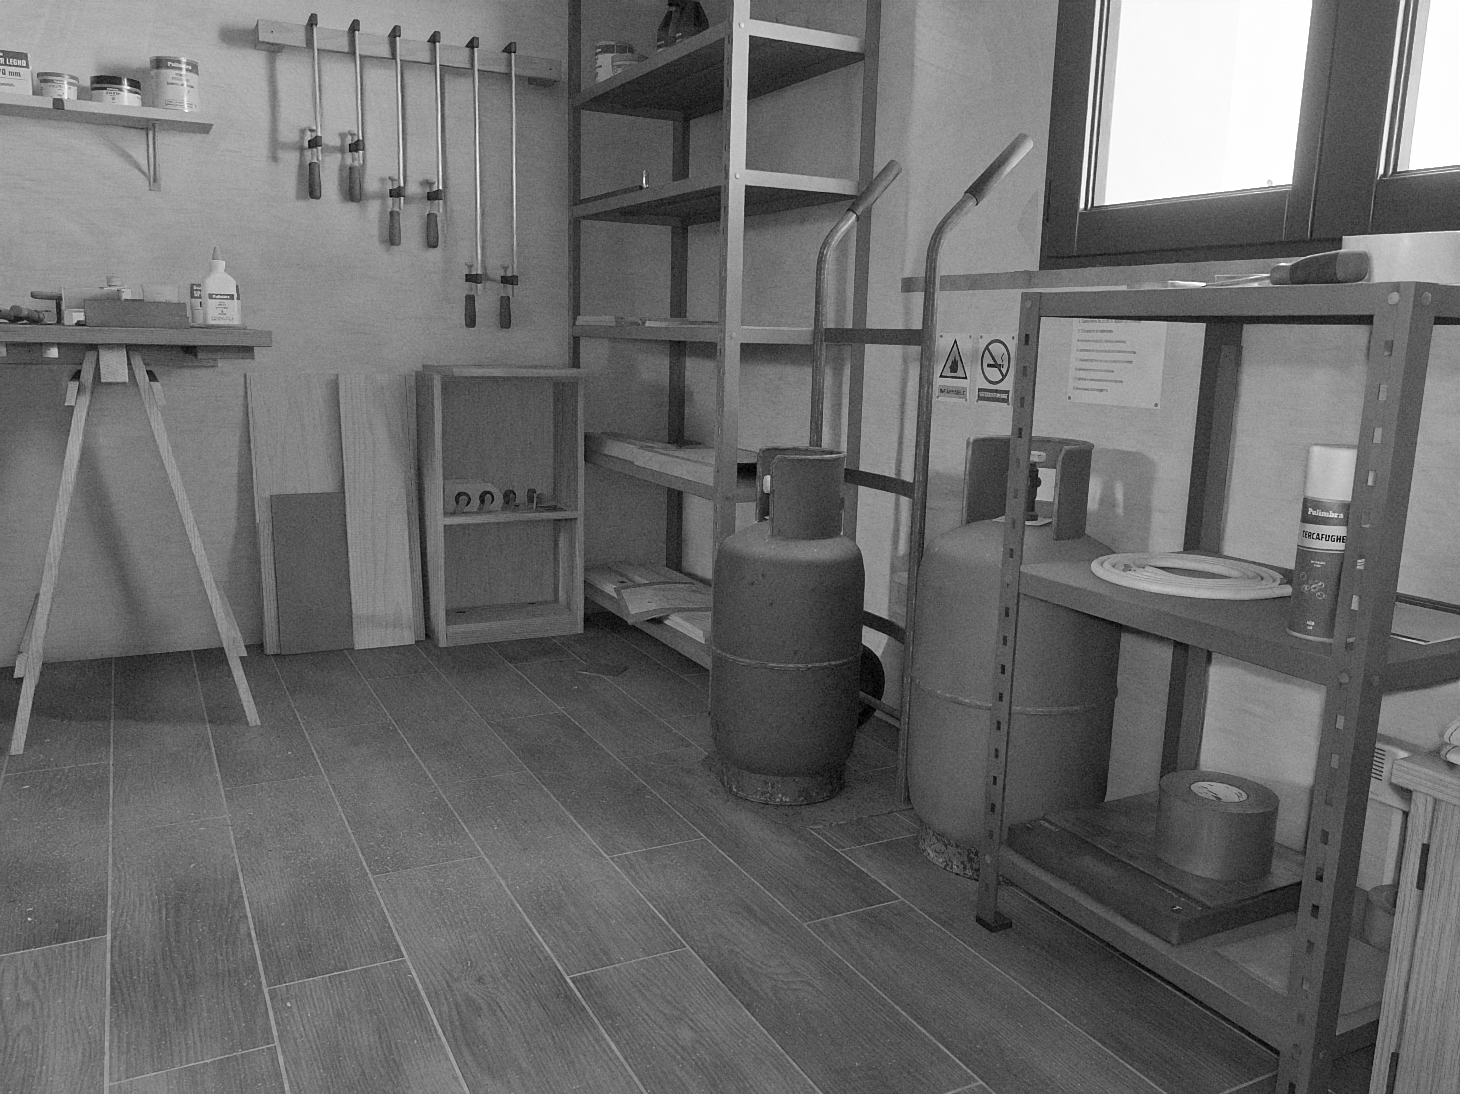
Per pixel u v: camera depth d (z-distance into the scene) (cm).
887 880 176.9
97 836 184.7
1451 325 139.1
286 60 277.0
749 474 266.3
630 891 171.2
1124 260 206.9
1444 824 103.9
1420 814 105.8
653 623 276.7
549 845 185.8
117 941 153.7
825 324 219.0
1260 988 127.8
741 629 197.4
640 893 170.9
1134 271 181.8
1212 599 138.1
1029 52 220.9
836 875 178.1
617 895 169.9
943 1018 141.3
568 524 316.9
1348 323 148.7
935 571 174.6
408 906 165.0
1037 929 163.3
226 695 255.8
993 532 173.6
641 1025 138.2
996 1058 133.7
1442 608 135.3
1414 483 144.3
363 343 296.6
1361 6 163.3
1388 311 105.7
